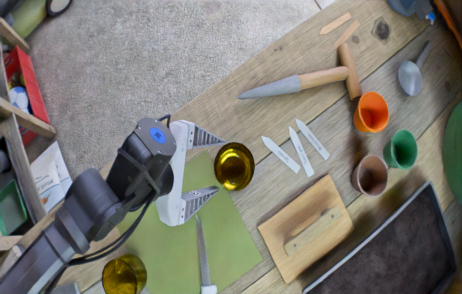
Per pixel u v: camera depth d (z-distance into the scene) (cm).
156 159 39.7
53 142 156.4
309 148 69.9
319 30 73.5
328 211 62.7
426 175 69.2
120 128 157.4
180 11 165.6
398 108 71.2
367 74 72.2
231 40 163.5
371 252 63.1
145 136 39.5
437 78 72.4
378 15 74.4
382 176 64.2
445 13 71.0
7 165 106.2
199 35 163.8
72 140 156.6
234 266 66.4
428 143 70.2
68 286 64.6
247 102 71.1
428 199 65.0
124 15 165.5
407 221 64.1
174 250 66.7
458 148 60.2
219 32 164.0
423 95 71.8
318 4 167.6
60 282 65.6
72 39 163.9
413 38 73.9
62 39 164.0
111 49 162.9
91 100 159.3
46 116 156.4
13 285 28.8
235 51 162.7
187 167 69.0
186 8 165.8
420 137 70.4
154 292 65.5
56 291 64.3
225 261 66.5
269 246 65.8
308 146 70.0
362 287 62.1
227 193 68.3
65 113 158.4
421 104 71.4
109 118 158.1
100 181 37.4
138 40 163.5
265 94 69.1
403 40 73.6
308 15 165.7
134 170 38.1
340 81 71.9
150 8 165.9
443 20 73.5
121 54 162.5
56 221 34.0
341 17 73.9
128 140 37.8
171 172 48.8
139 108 158.7
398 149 69.7
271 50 72.8
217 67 161.5
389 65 72.6
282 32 164.2
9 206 108.3
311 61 72.5
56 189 140.1
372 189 66.1
